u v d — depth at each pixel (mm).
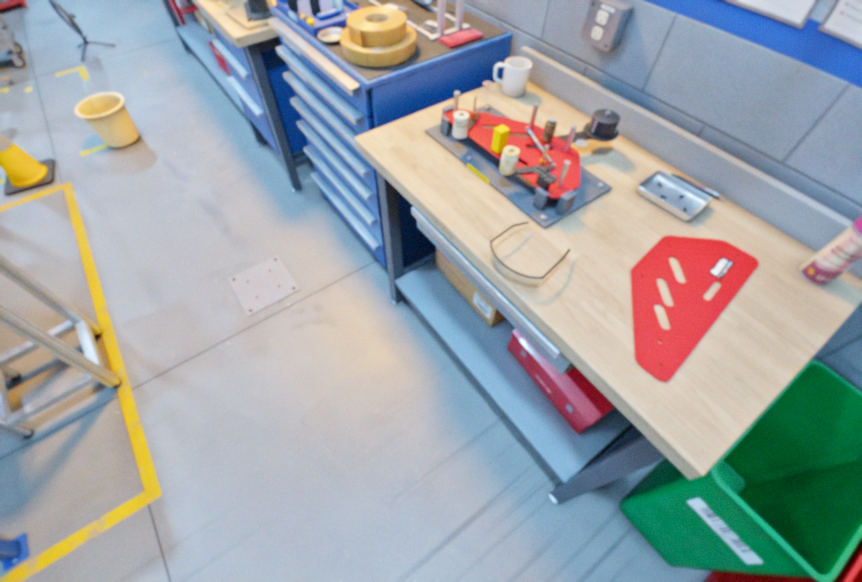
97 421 1616
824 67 804
